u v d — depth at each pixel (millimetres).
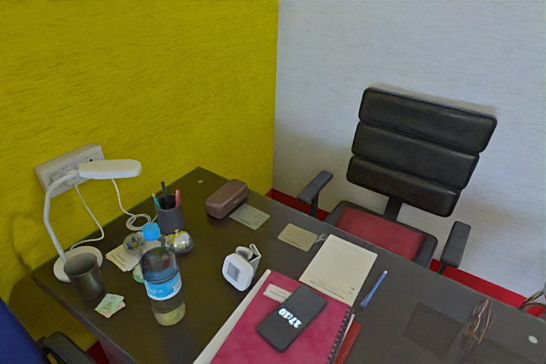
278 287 845
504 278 1636
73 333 1279
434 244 1504
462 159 1338
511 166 1384
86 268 894
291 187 2123
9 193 922
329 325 771
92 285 855
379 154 1510
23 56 838
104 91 1037
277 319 768
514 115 1295
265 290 838
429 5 1274
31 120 902
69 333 1263
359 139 1544
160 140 1286
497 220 1520
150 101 1187
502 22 1184
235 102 1581
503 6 1163
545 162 1314
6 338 833
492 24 1201
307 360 709
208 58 1342
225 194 1152
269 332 743
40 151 948
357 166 1585
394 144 1464
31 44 843
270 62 1701
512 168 1386
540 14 1122
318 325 770
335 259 998
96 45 971
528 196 1404
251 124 1756
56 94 930
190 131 1402
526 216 1446
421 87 1424
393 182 1517
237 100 1588
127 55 1058
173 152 1364
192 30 1230
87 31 938
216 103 1473
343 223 1460
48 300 1139
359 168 1583
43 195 998
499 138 1359
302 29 1587
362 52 1487
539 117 1256
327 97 1683
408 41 1369
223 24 1345
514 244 1531
